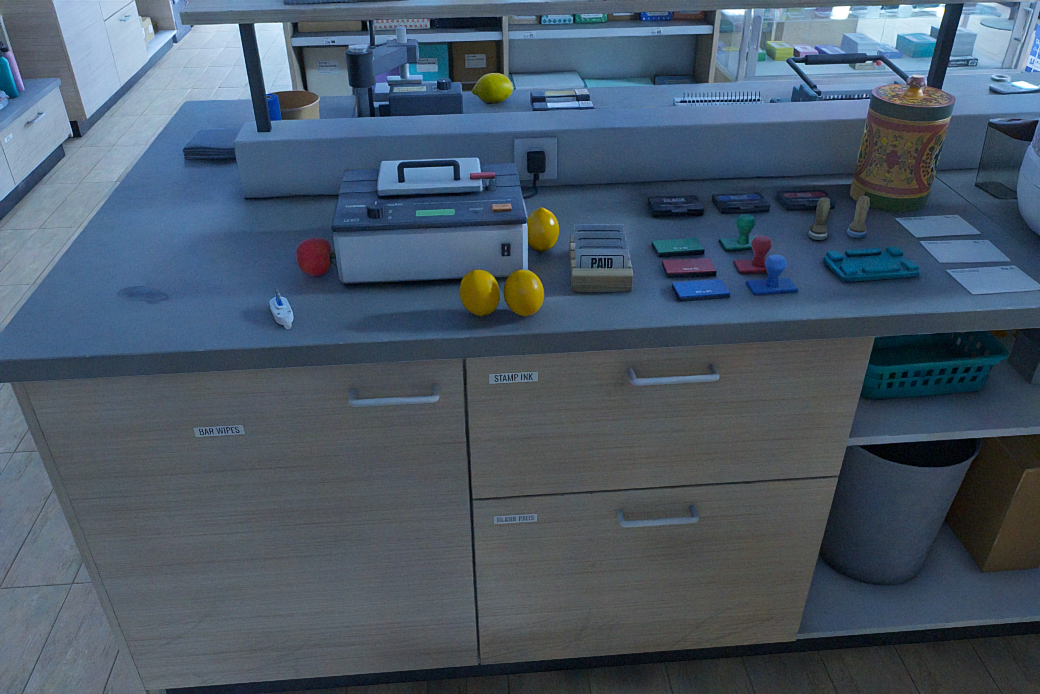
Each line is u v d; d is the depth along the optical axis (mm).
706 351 1312
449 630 1617
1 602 1975
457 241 1325
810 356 1333
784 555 1579
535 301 1242
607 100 2165
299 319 1282
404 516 1448
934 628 1767
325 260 1361
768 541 1555
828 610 1789
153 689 1640
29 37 4330
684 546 1544
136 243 1504
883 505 1708
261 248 1482
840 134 1690
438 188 1374
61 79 4453
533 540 1504
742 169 1714
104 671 1817
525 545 1509
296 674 1650
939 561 1898
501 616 1607
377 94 2021
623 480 1444
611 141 1660
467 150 1646
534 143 1640
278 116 1828
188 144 1851
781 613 1669
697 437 1405
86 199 3934
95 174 4192
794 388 1366
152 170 1794
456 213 1326
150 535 1425
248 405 1298
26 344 1231
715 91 2220
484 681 1787
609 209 1605
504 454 1391
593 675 1797
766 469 1457
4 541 2136
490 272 1360
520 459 1400
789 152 1702
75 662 1836
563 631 1645
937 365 1518
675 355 1311
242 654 1606
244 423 1315
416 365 1283
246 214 1603
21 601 1977
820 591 1831
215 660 1609
